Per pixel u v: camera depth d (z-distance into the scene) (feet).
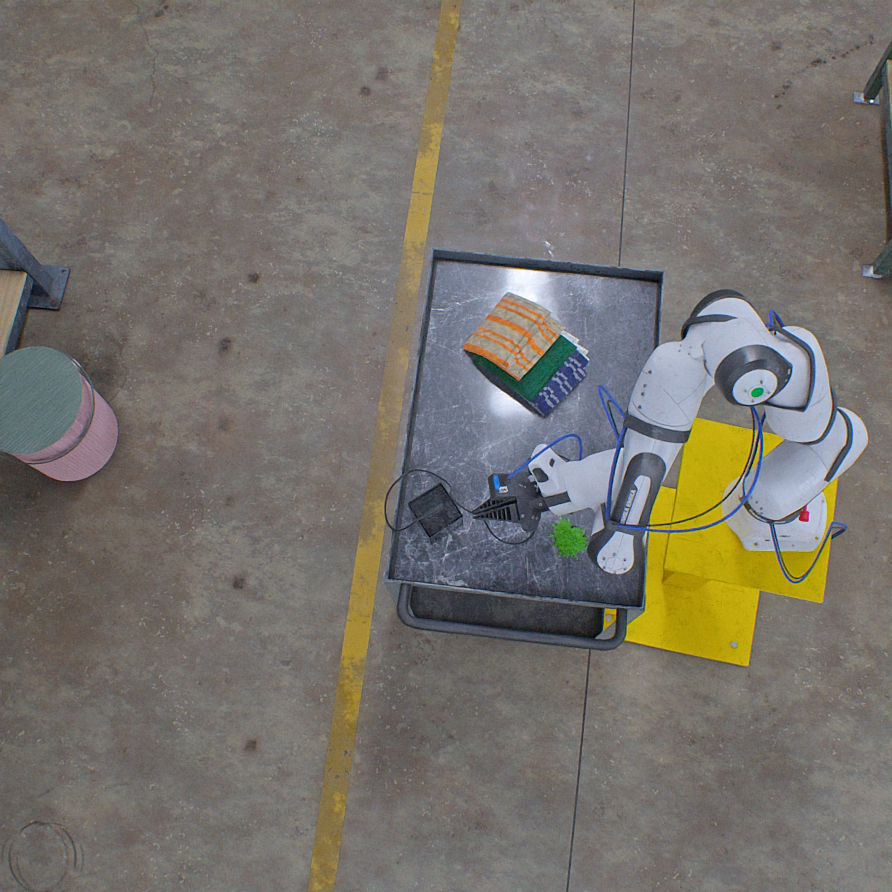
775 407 5.114
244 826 8.364
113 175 10.482
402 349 9.739
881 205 10.137
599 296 6.801
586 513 6.322
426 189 10.307
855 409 9.427
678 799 8.345
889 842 8.154
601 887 8.132
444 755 8.522
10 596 9.053
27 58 11.046
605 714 8.596
